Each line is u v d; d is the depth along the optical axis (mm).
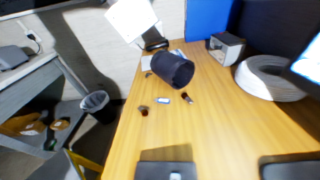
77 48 908
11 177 962
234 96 330
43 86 840
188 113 312
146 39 838
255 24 510
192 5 575
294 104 281
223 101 323
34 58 880
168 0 672
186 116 306
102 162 932
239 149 228
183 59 333
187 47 650
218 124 275
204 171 211
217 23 628
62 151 452
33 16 758
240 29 615
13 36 858
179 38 789
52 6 698
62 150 455
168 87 410
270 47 447
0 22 792
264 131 246
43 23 786
